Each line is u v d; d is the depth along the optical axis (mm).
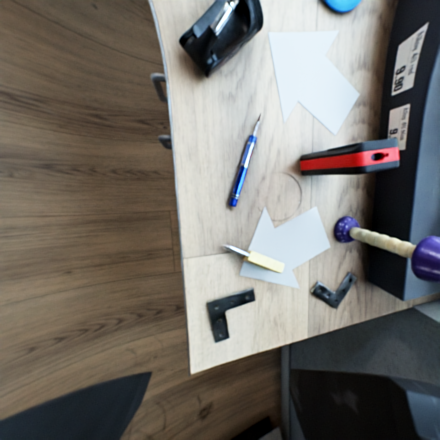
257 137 275
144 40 743
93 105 720
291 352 1031
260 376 1109
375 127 339
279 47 267
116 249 796
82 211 747
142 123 766
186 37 212
